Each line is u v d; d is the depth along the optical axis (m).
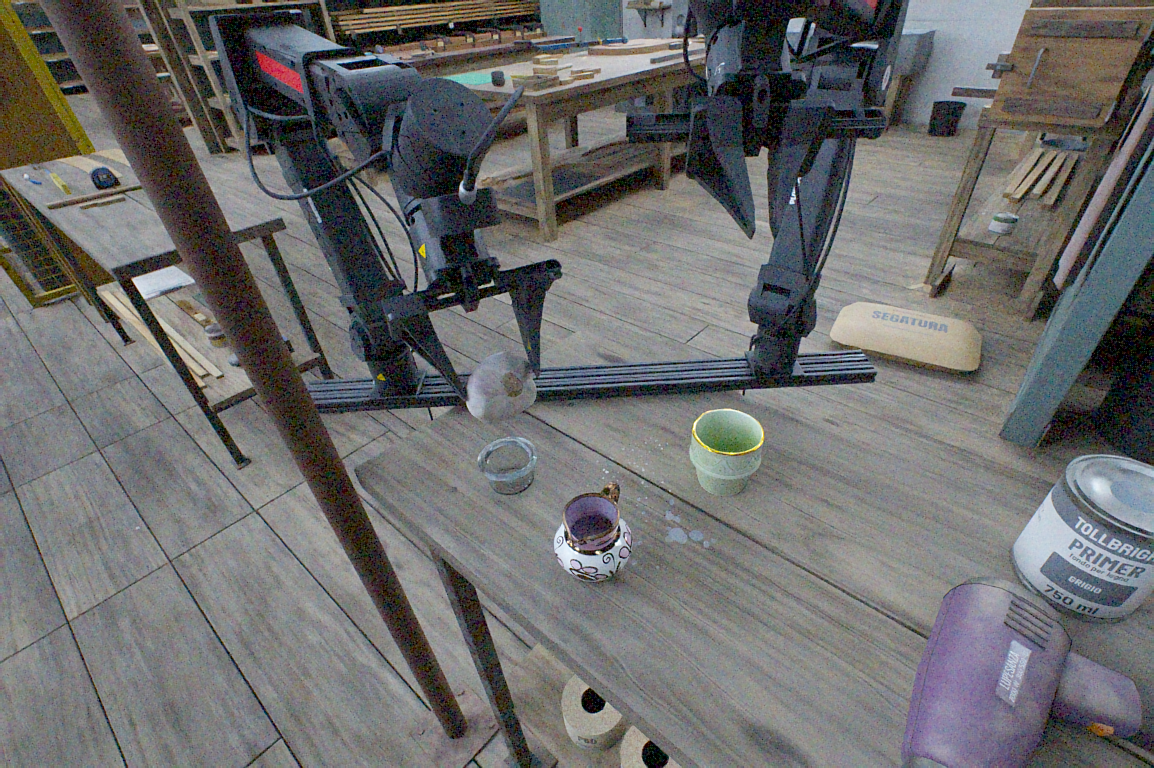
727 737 0.436
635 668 0.482
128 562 1.614
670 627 0.511
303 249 3.496
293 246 3.545
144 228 1.584
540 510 0.630
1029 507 1.626
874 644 0.490
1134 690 0.411
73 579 1.575
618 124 5.957
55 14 0.383
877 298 2.663
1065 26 1.837
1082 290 1.521
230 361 1.903
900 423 1.944
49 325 2.824
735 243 3.268
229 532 1.686
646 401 0.780
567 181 3.716
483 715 1.228
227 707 1.273
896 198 3.751
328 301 2.900
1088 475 0.484
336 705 1.265
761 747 0.429
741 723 0.444
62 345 2.653
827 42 0.629
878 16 0.544
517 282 0.461
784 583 0.542
